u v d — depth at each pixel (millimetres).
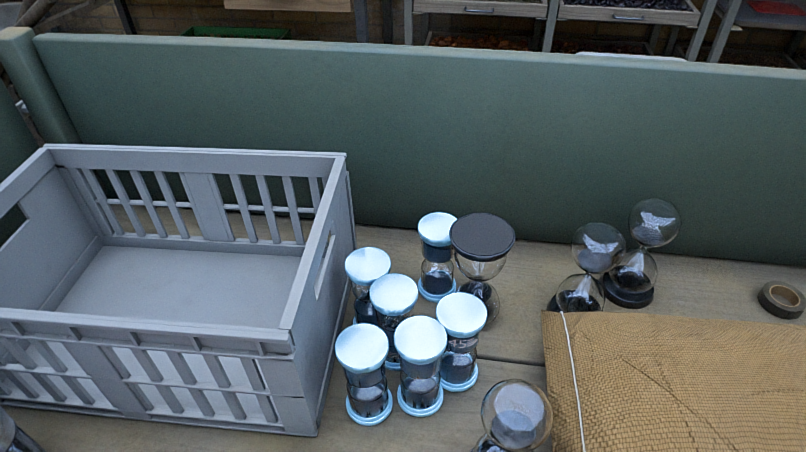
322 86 689
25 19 912
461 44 2319
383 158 753
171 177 851
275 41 673
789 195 682
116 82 738
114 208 906
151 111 764
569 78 625
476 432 585
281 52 664
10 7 2500
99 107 774
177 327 458
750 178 675
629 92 624
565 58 617
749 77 586
